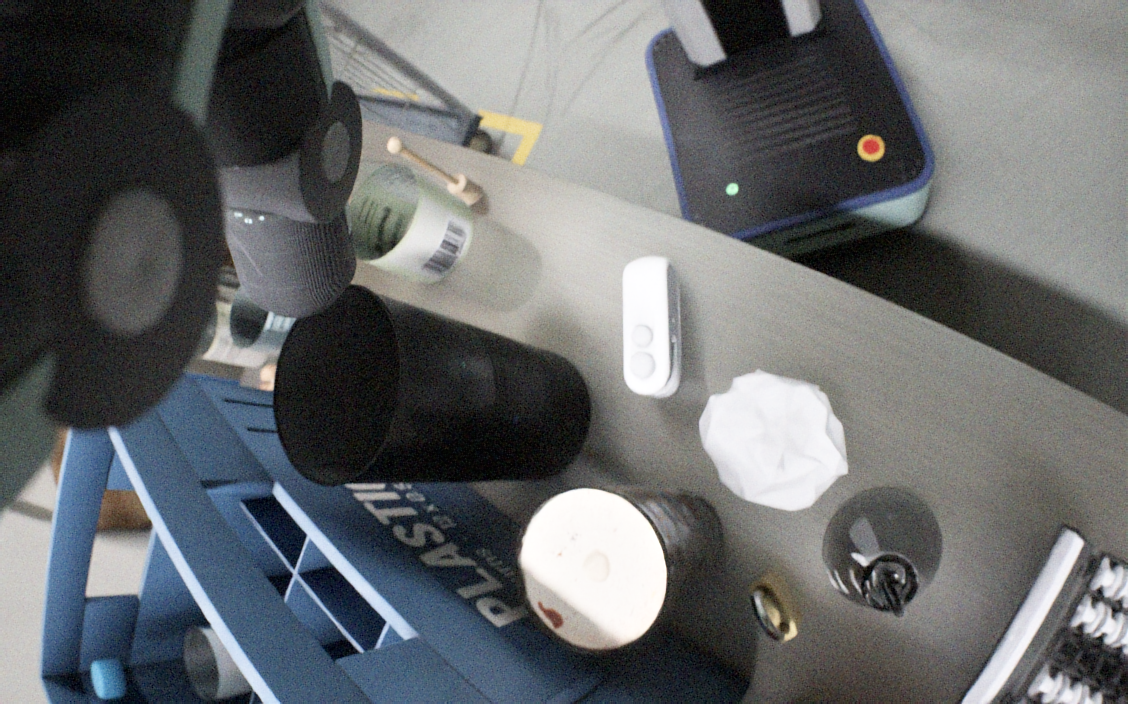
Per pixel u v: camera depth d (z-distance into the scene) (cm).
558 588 26.8
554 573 27.1
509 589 32.4
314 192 8.6
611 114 152.2
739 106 106.7
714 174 107.0
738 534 36.0
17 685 33.7
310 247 9.5
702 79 111.5
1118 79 88.5
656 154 143.4
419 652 23.1
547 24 170.1
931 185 109.5
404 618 25.0
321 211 9.0
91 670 32.6
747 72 106.9
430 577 29.7
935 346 32.0
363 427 35.1
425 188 34.6
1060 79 96.0
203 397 35.6
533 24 173.1
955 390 30.9
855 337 34.6
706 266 40.3
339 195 9.6
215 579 20.5
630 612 24.9
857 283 114.8
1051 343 92.7
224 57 6.1
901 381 32.7
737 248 39.4
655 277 38.1
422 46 198.3
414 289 53.5
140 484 23.4
